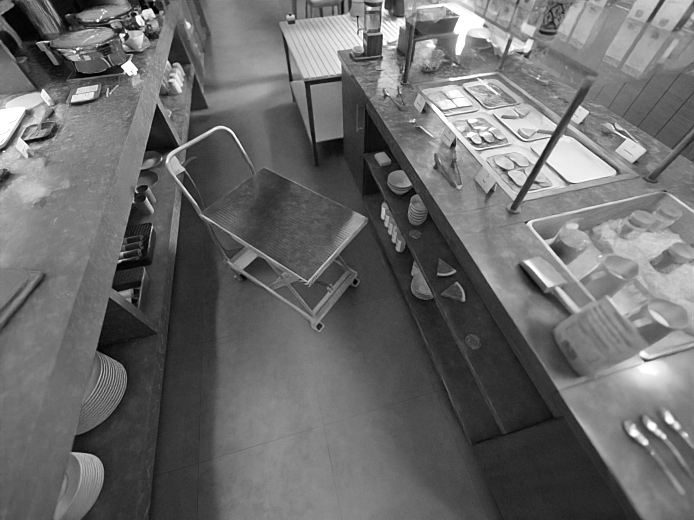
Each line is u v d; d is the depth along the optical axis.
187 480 1.362
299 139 3.014
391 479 1.350
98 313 0.970
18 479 0.630
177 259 2.126
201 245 2.200
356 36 2.614
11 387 0.739
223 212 1.500
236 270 1.923
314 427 1.480
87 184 1.208
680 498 0.589
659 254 0.991
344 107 2.254
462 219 1.052
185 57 3.011
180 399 1.569
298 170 2.712
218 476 1.369
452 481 1.341
